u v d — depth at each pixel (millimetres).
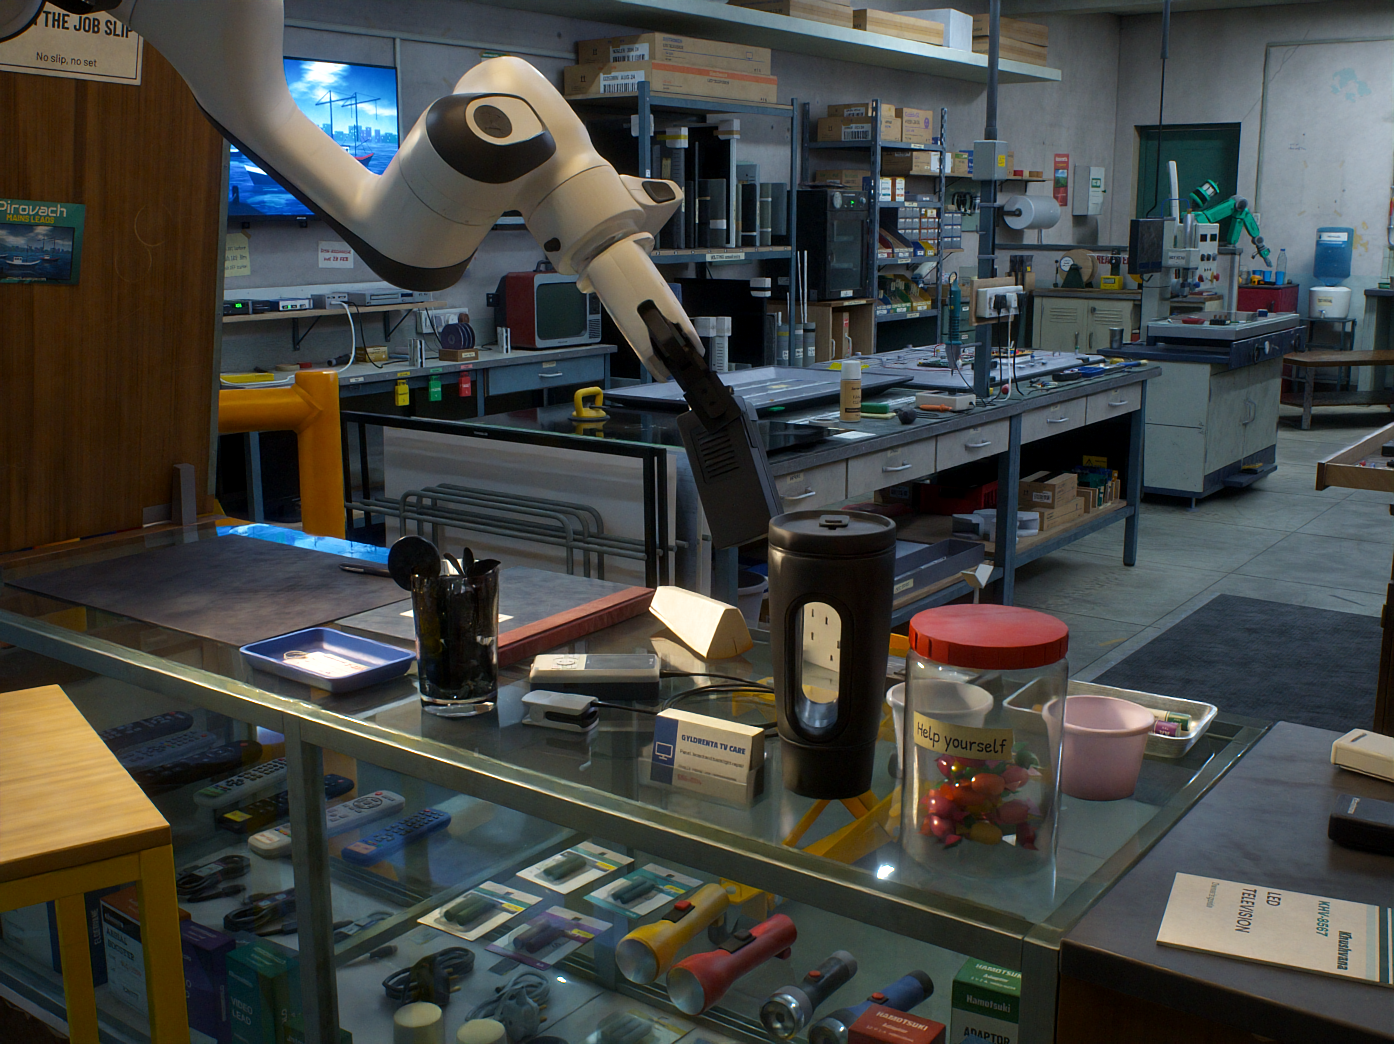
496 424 3884
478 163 1117
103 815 1108
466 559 1312
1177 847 1042
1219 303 9097
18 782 1171
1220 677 4357
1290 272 11072
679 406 4200
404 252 1182
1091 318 9301
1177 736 1239
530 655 1490
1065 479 5256
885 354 5604
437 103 1131
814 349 7577
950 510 5402
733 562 3433
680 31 6957
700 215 6590
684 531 3282
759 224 6955
